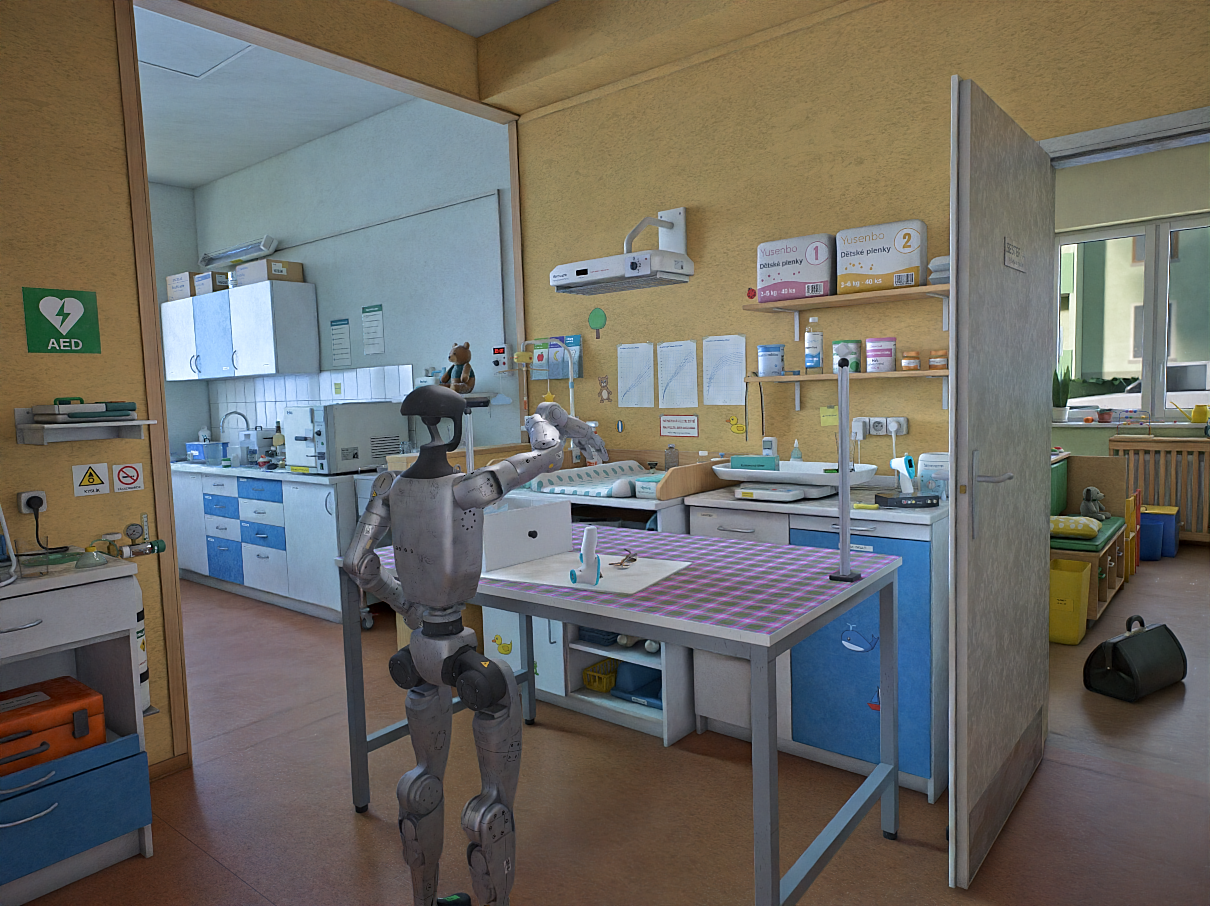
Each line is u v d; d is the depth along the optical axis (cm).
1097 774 260.7
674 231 350.6
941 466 268.0
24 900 211.7
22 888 211.3
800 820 238.3
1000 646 223.3
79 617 213.8
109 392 265.1
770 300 309.2
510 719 176.5
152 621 277.3
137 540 272.9
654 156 357.1
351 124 498.2
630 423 378.3
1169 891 201.7
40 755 213.8
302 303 531.6
